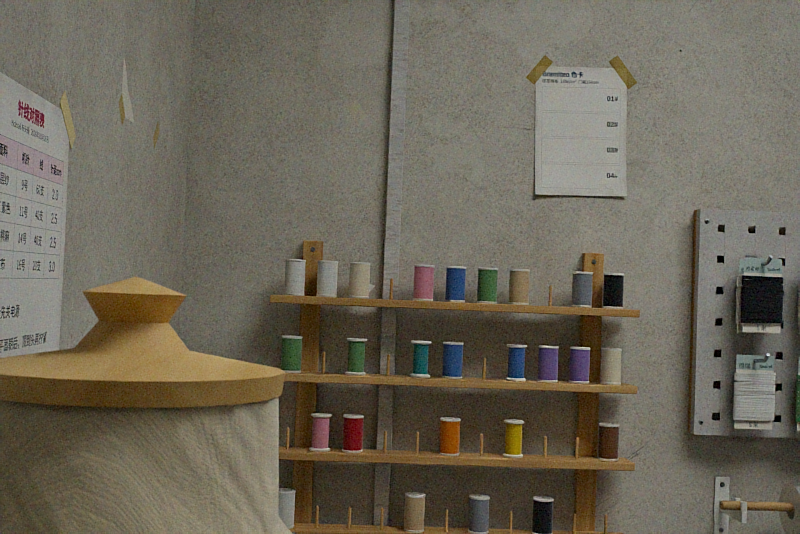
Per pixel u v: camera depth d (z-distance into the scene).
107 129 1.014
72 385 0.287
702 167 1.578
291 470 1.523
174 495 0.290
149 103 1.221
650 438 1.557
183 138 1.485
